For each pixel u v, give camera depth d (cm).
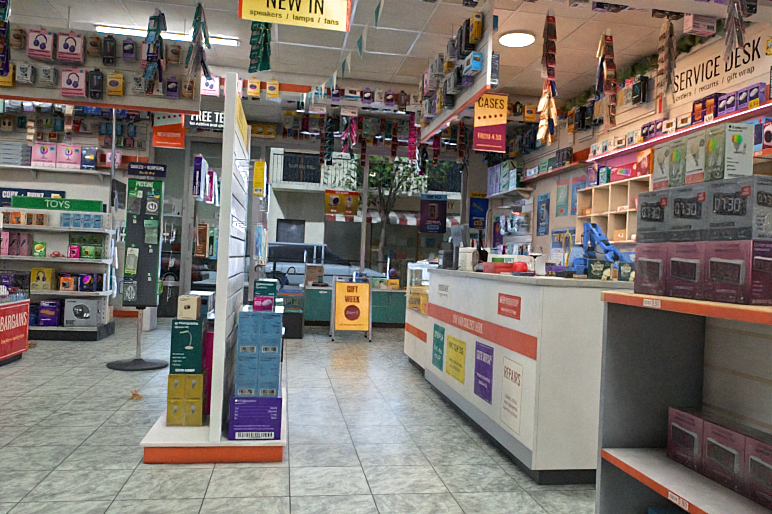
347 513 226.1
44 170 811.5
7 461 264.0
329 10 336.9
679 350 153.6
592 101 601.7
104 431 313.2
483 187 924.2
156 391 406.6
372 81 642.8
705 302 117.0
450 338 393.3
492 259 373.1
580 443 264.2
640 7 382.9
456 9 452.6
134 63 488.1
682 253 131.3
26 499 225.7
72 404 363.6
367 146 893.3
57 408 353.2
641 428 151.9
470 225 920.5
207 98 748.5
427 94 523.6
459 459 294.2
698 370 154.6
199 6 426.6
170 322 797.6
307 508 229.0
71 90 471.4
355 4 450.8
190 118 620.9
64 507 220.3
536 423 260.7
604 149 574.6
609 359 150.3
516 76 605.0
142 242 481.4
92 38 476.8
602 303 265.8
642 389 151.9
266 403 278.7
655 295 140.6
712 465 130.2
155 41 449.4
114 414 346.0
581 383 264.2
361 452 298.1
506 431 290.2
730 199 118.5
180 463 271.2
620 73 559.1
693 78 474.4
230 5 463.9
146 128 840.0
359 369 520.9
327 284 845.3
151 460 269.3
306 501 235.5
